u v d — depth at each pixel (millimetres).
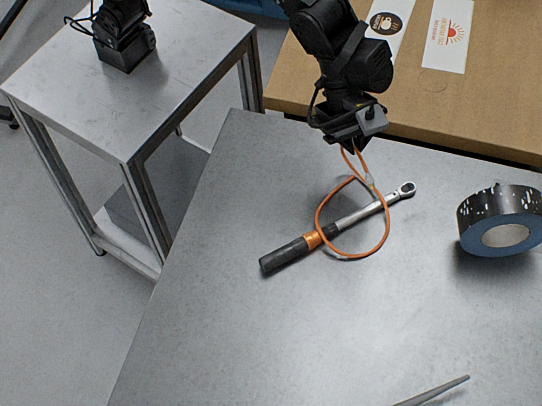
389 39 1420
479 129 1294
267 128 1320
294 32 1021
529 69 1363
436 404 1040
